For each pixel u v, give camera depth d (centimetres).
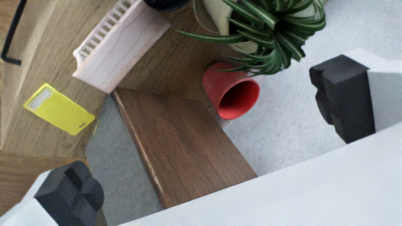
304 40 43.5
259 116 66.0
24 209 7.0
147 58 51.4
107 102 49.9
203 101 66.9
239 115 61.2
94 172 51.7
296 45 41.0
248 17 34.9
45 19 39.3
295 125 59.3
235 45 45.2
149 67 52.9
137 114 47.5
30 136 49.7
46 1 42.2
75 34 42.1
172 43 51.9
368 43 51.4
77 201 8.1
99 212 186.1
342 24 55.8
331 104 7.2
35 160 131.1
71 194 7.7
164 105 54.7
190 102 61.7
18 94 43.3
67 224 7.7
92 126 55.5
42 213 7.4
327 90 6.7
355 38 53.4
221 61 61.1
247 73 68.1
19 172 130.4
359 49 7.0
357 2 54.0
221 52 59.3
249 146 66.4
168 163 41.2
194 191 39.1
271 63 38.7
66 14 39.4
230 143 55.6
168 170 40.0
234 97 63.6
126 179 41.9
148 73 53.7
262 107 65.8
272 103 64.2
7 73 57.9
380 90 5.9
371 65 6.0
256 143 65.2
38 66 42.2
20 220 6.8
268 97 65.2
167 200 35.4
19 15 41.2
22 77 43.0
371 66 6.0
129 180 41.1
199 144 49.6
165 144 44.6
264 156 63.1
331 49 56.7
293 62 62.3
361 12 53.1
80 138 56.0
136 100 51.0
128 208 40.6
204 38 38.6
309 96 58.3
